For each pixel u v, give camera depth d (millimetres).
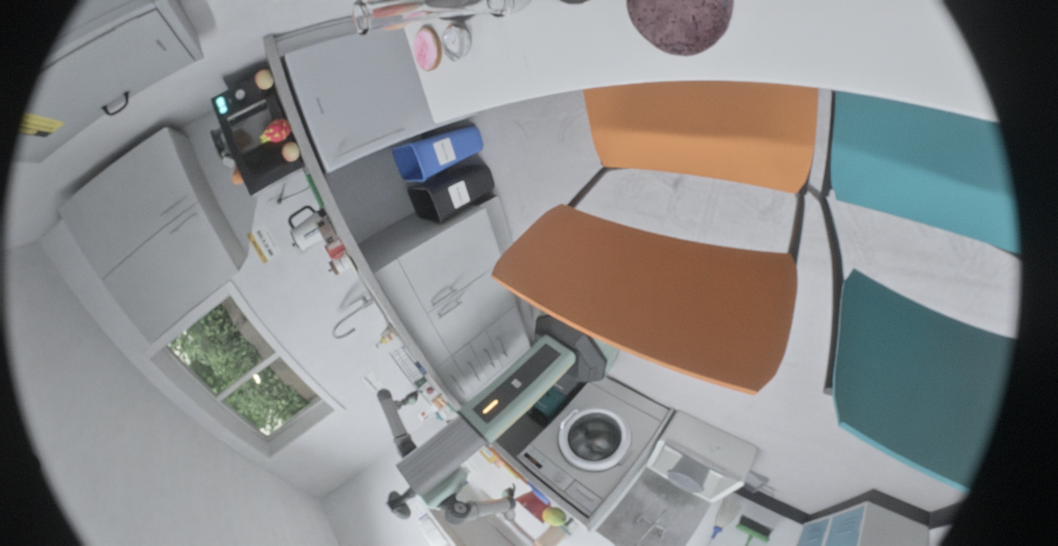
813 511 796
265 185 913
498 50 259
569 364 1494
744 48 112
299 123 822
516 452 2074
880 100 135
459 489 1194
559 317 360
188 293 817
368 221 1710
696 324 265
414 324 1487
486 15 236
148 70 252
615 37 172
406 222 1762
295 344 1541
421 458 1141
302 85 773
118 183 463
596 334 319
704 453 1181
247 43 565
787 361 786
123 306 558
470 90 328
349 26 812
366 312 1859
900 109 116
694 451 1216
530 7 200
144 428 598
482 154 1586
